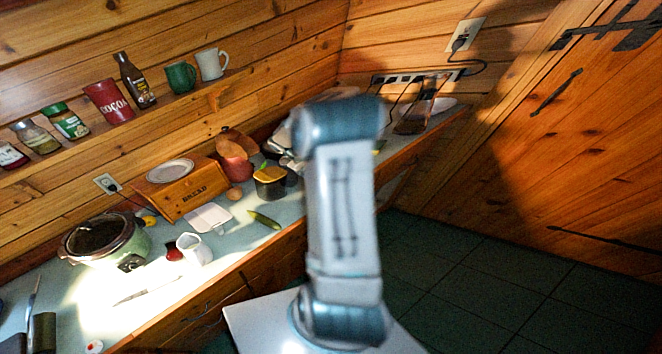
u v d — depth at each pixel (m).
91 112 0.706
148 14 0.629
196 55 0.686
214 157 1.088
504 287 1.084
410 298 1.160
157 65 0.724
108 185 0.892
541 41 0.708
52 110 0.573
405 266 1.284
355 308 0.314
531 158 0.921
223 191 0.930
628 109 0.693
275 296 0.552
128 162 0.881
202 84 0.738
